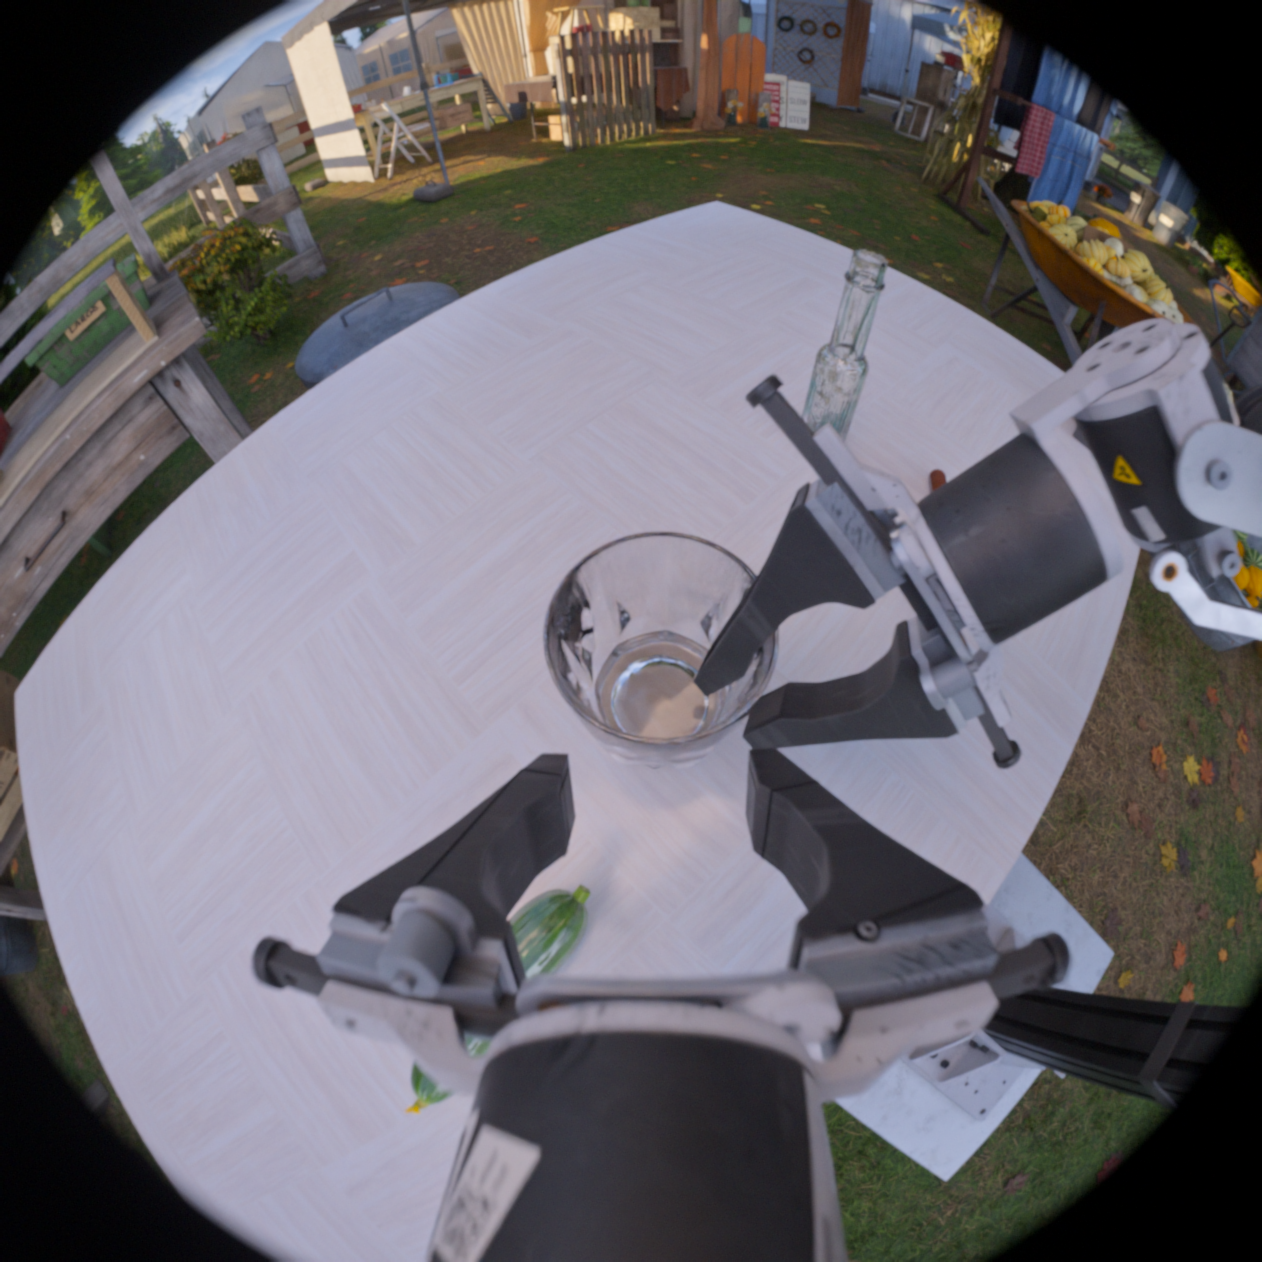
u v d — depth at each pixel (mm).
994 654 158
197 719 303
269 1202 145
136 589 364
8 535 440
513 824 130
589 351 448
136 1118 154
